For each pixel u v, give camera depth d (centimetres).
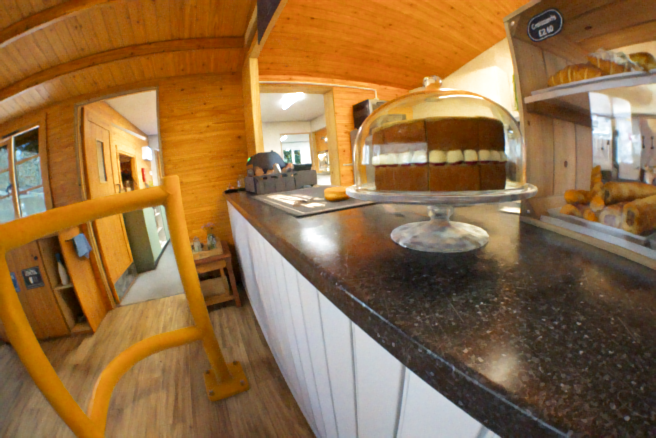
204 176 206.6
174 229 86.0
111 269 185.2
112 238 203.0
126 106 255.3
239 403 96.3
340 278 26.0
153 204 80.9
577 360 9.1
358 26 164.7
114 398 82.6
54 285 116.9
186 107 186.3
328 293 27.6
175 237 86.7
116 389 89.2
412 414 21.4
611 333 9.4
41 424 42.2
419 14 154.0
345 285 24.4
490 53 201.3
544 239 28.7
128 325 153.6
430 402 18.7
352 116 256.7
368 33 175.0
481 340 13.8
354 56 205.8
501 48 187.7
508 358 11.5
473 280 21.8
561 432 5.8
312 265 30.9
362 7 143.4
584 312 12.6
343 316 32.3
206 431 77.9
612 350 8.1
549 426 6.5
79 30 77.1
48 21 48.6
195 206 207.0
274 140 606.7
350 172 267.2
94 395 48.2
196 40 142.0
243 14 136.0
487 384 10.4
